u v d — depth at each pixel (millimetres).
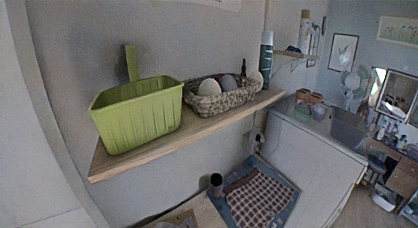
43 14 173
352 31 1187
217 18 436
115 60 304
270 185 647
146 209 513
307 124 577
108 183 382
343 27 1292
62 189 151
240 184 682
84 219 185
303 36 617
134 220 492
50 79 218
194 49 426
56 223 154
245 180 697
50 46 201
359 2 998
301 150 597
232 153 757
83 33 240
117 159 202
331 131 460
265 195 603
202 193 666
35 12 161
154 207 536
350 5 1119
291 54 566
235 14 474
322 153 488
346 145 399
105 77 301
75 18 219
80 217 180
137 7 294
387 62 836
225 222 521
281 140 714
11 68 80
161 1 322
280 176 696
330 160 452
